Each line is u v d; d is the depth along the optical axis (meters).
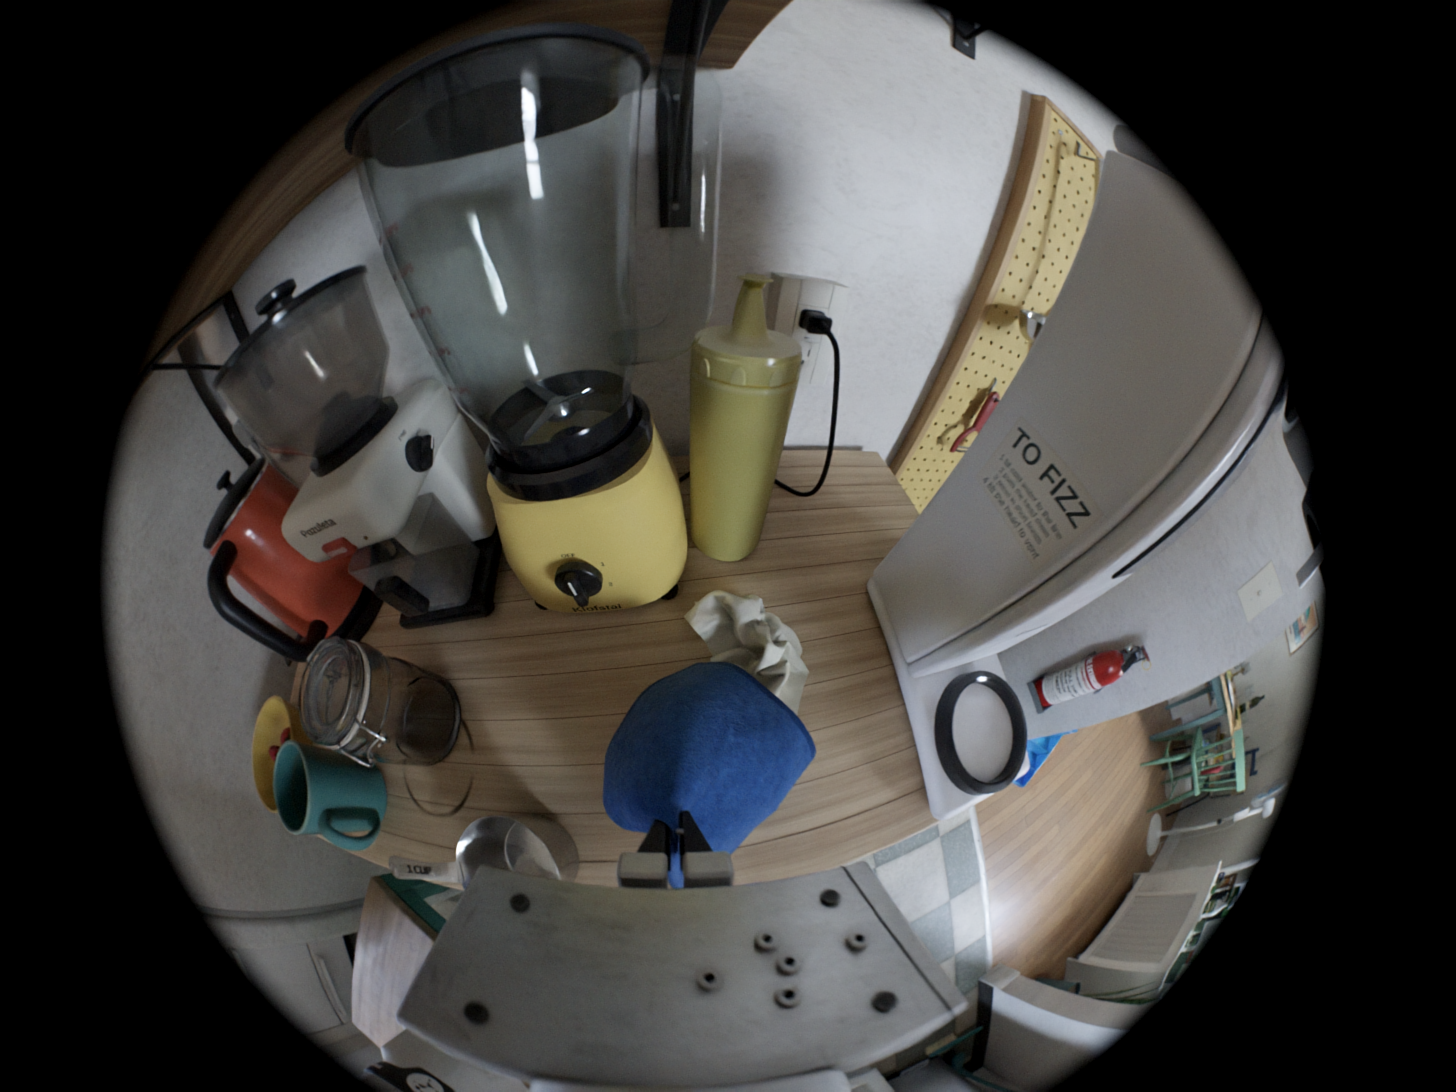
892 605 0.259
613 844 0.189
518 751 0.218
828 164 0.133
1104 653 0.395
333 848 0.180
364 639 0.249
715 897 0.071
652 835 0.105
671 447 0.420
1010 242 0.145
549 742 0.225
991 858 0.731
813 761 0.228
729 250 0.213
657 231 0.189
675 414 0.375
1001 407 0.123
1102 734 0.925
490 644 0.264
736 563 0.323
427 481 0.209
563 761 0.219
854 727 0.242
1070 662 0.522
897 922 0.053
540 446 0.157
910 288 0.242
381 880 0.146
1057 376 0.083
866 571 0.325
